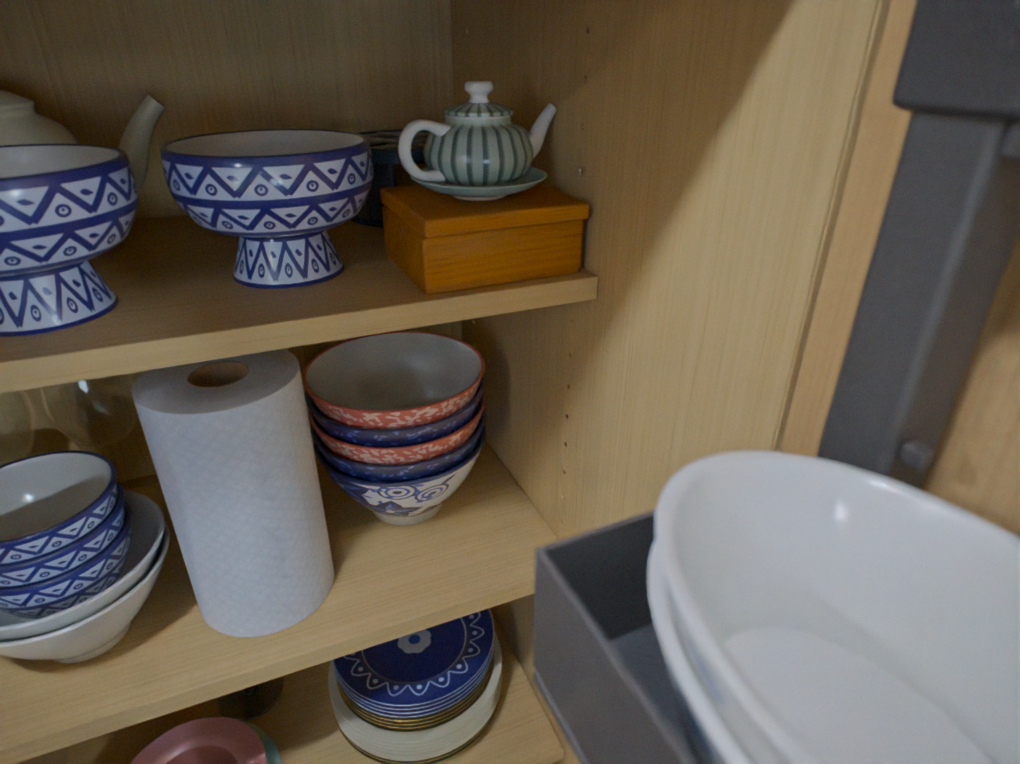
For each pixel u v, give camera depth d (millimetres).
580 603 196
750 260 355
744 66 333
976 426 254
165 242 585
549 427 655
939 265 200
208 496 497
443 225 442
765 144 330
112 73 600
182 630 579
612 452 542
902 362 218
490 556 663
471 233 461
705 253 388
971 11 176
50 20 567
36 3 559
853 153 279
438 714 737
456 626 829
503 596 628
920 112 197
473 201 486
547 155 549
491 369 786
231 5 613
